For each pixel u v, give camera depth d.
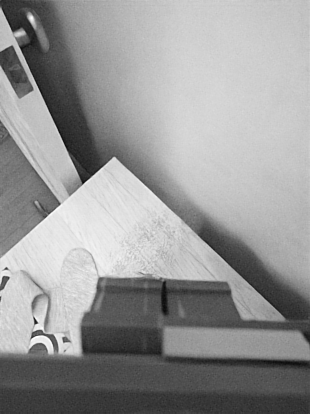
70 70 0.618
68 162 0.460
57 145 0.417
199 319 0.066
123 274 0.403
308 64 0.216
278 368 0.053
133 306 0.075
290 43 0.217
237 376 0.051
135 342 0.064
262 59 0.244
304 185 0.295
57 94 0.817
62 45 0.567
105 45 0.436
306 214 0.319
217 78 0.298
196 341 0.059
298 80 0.230
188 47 0.303
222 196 0.440
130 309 0.074
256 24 0.229
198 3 0.259
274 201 0.349
